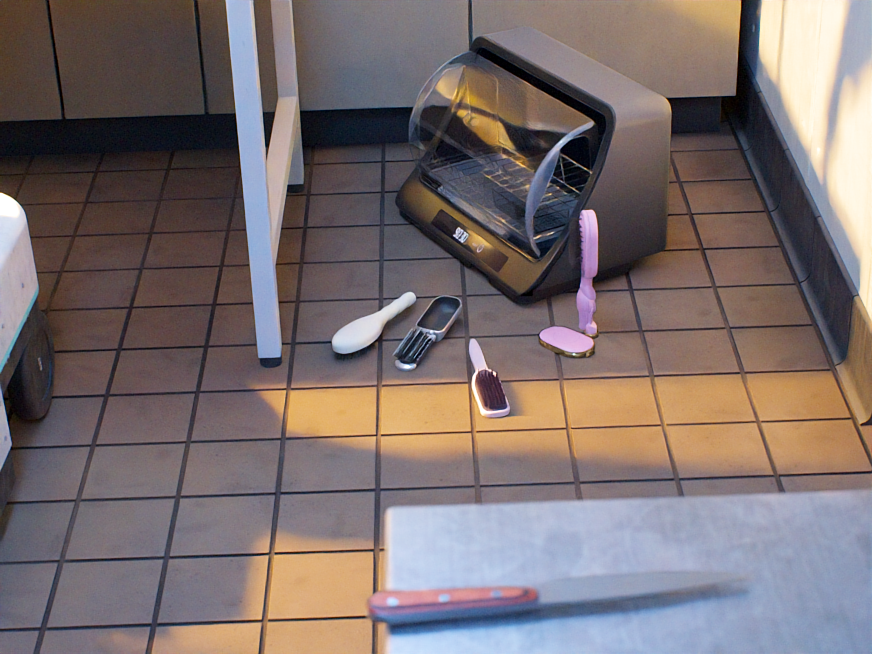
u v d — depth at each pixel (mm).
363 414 2967
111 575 2602
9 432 2951
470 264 3402
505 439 2888
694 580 1093
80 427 2959
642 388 3014
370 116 3921
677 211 3609
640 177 3268
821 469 2787
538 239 3342
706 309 3247
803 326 3190
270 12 3726
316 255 3485
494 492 2757
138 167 3880
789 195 3477
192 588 2568
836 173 3123
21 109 3822
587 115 3521
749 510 1167
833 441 2854
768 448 2849
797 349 3112
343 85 3809
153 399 3030
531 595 1079
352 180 3788
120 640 2471
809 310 3241
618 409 2957
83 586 2581
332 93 3818
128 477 2824
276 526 2703
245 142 2899
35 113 3827
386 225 3600
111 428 2953
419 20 3741
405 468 2823
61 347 3196
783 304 3255
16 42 3748
